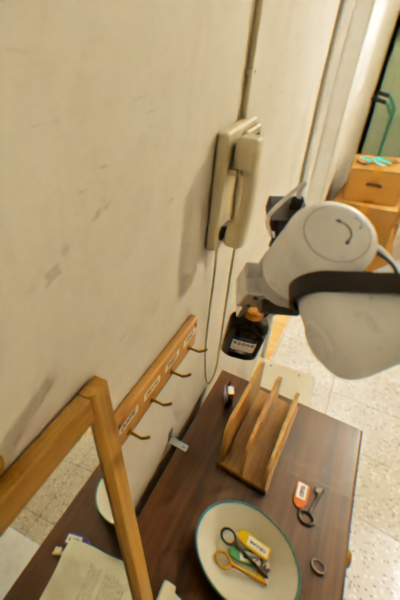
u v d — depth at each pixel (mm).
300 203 478
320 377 2126
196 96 564
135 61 417
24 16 287
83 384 505
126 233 496
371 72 3002
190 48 512
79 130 371
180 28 477
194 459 878
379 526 1511
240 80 697
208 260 813
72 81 346
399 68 3690
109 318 517
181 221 637
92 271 453
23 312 371
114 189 447
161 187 545
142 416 671
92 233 433
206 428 944
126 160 452
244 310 608
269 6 722
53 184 360
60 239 389
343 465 856
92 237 435
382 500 1588
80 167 386
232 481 833
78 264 426
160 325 679
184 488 824
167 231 601
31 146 326
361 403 1976
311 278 345
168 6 443
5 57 283
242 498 803
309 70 1156
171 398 849
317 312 343
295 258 362
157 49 447
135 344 610
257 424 836
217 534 740
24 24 289
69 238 401
